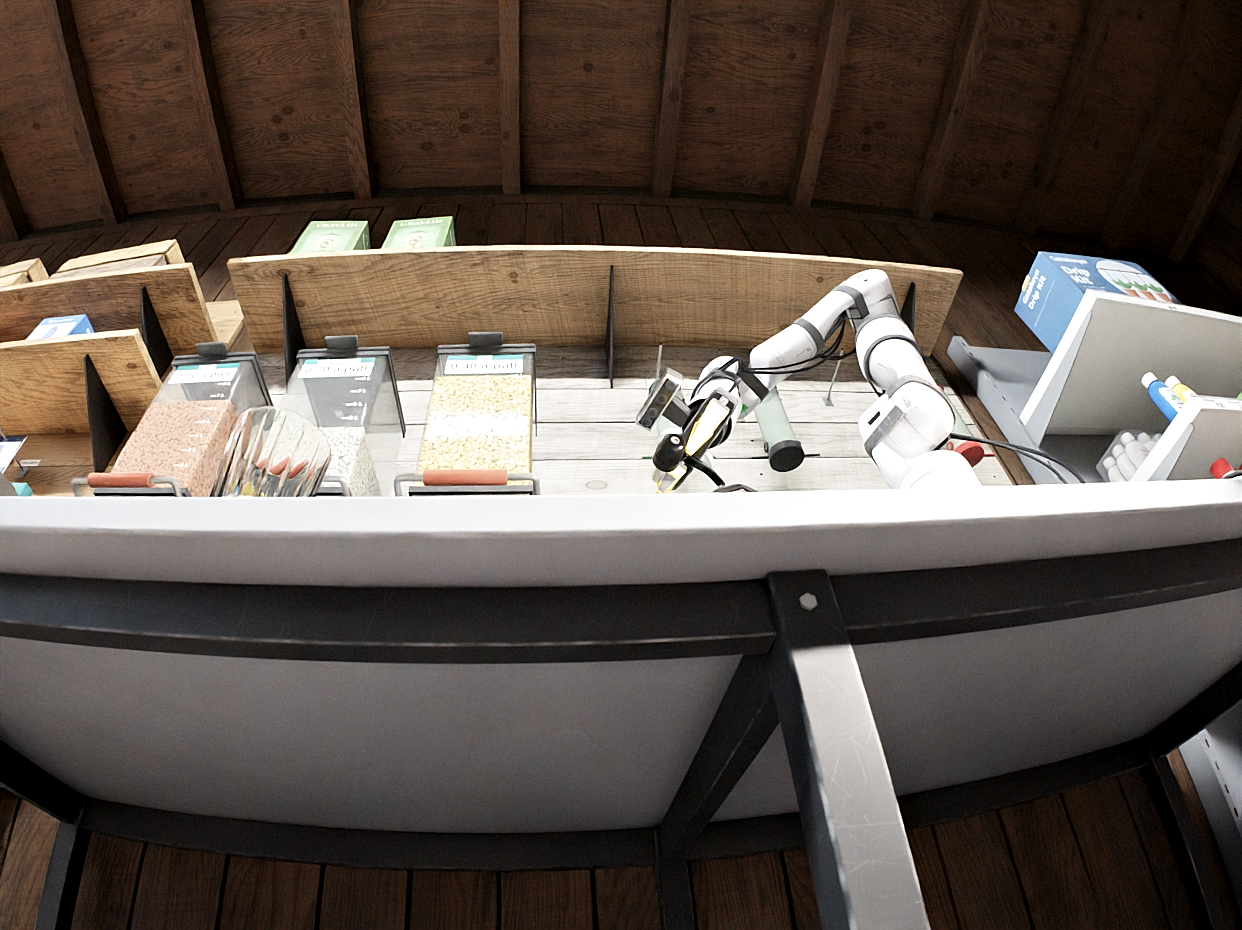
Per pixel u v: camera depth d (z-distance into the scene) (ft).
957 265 7.529
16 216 7.267
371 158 7.730
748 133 7.920
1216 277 8.497
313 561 1.161
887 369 2.749
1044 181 8.029
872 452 2.428
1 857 2.297
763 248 7.304
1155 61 6.774
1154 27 6.402
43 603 1.108
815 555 1.245
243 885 2.510
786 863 2.780
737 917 2.597
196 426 3.156
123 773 2.127
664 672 1.552
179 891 2.427
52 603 1.111
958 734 2.200
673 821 2.345
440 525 1.140
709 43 7.059
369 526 1.129
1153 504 1.268
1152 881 2.517
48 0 5.232
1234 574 1.315
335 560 1.162
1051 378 4.559
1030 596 1.267
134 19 5.957
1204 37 6.335
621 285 5.124
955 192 8.535
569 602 1.227
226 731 1.754
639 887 2.690
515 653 1.177
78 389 4.185
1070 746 2.689
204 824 2.480
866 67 7.260
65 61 5.849
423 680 1.518
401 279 4.929
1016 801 2.722
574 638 1.172
